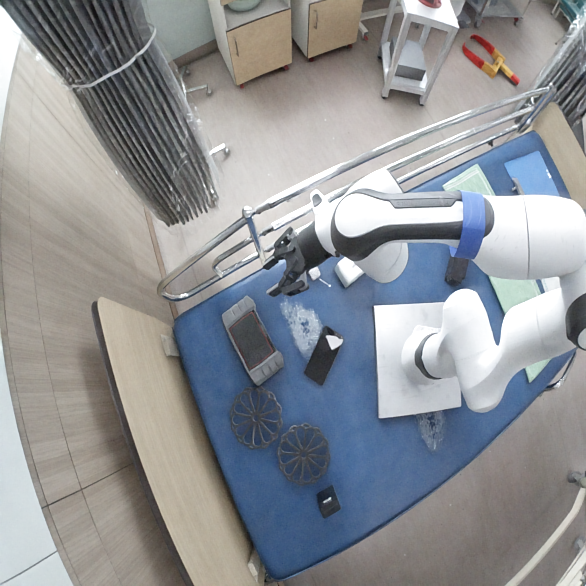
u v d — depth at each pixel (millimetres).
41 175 726
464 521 1504
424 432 937
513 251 350
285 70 2081
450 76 2082
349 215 444
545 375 951
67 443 532
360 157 829
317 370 972
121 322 791
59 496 439
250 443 923
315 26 1769
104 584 427
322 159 1930
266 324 1010
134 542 595
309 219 1856
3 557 217
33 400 475
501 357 524
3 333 443
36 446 435
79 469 535
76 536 430
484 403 577
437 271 1032
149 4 1526
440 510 1528
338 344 985
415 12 1351
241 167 1929
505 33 2250
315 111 2003
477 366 582
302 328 1007
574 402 1595
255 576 903
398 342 973
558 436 1560
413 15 1359
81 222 934
